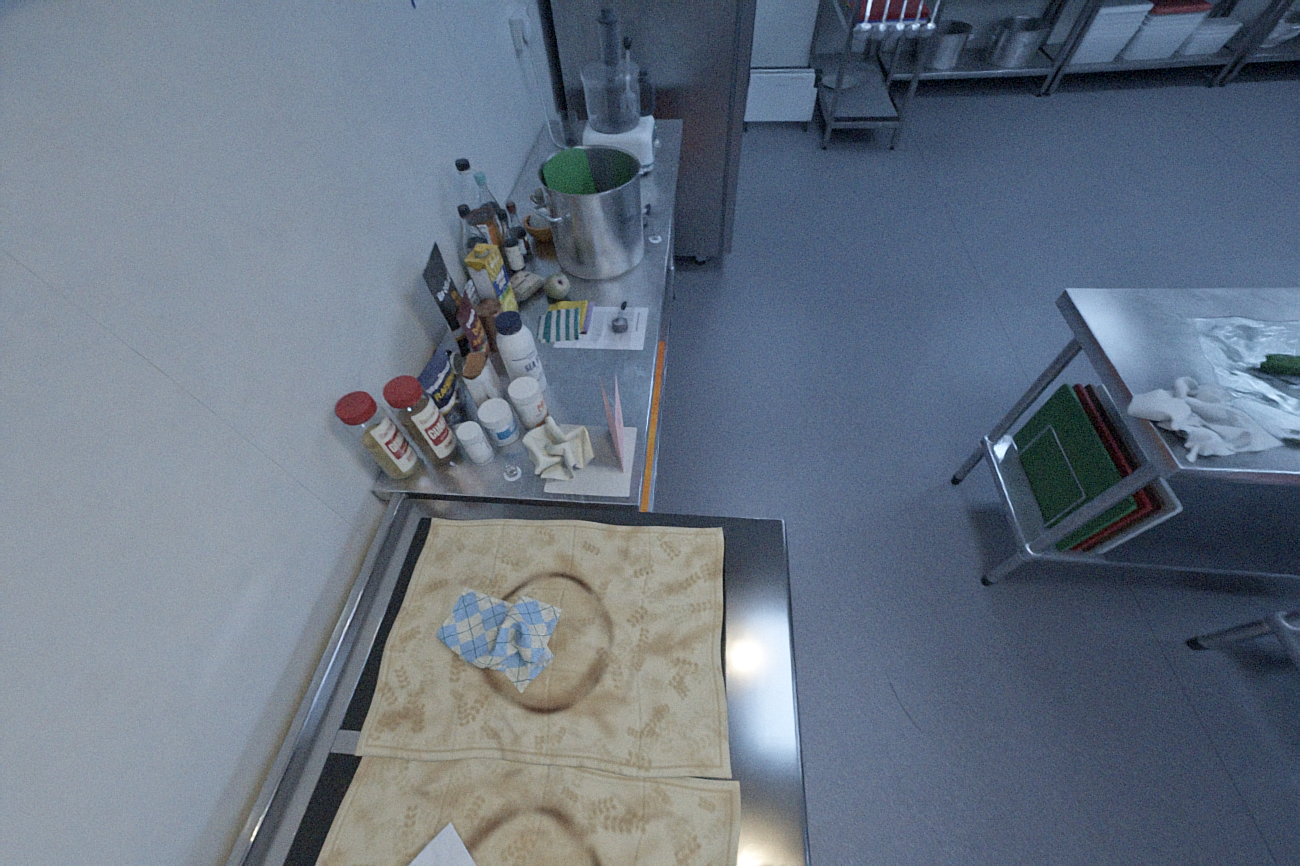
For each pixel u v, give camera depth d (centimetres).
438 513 103.7
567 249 141.2
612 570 95.2
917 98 421.9
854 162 363.3
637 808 73.5
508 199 178.2
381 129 106.9
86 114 57.7
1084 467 147.1
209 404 71.8
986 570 184.0
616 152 141.0
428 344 129.8
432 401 100.7
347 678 85.5
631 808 73.5
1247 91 395.6
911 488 205.1
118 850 64.5
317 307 91.2
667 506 204.5
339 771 77.7
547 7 210.8
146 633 65.5
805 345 255.3
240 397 76.6
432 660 86.7
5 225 51.5
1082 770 148.5
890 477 208.5
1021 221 312.3
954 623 173.5
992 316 263.2
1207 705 157.5
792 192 342.1
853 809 144.5
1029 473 170.6
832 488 206.5
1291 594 176.2
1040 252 293.3
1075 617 173.3
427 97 123.8
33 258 53.5
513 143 180.2
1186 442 105.5
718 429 226.3
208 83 70.6
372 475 109.3
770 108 386.6
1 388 51.6
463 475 109.0
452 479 108.5
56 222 55.3
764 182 351.1
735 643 86.7
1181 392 111.0
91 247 58.2
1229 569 151.4
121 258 60.9
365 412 92.5
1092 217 311.4
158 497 65.9
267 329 80.8
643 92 218.7
